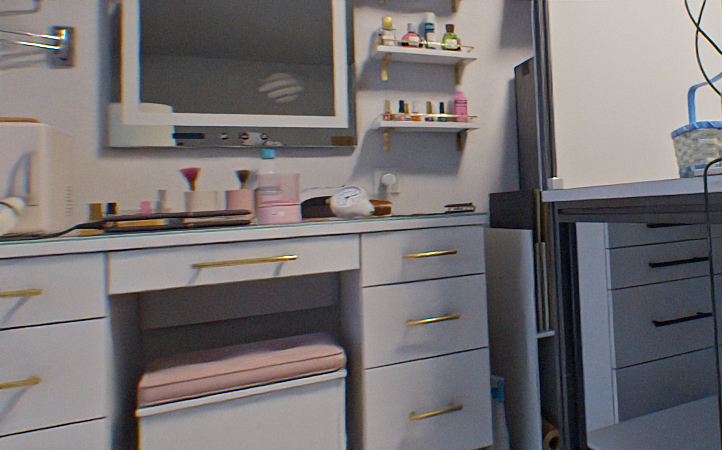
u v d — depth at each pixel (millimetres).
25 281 1163
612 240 1616
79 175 1568
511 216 1911
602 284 1634
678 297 1714
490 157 2159
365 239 1489
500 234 1933
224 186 1732
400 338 1511
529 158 2092
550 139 1399
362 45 1964
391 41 1953
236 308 1686
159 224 1460
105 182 1594
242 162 1760
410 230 1547
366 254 1487
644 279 1659
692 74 1675
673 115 1626
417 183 2017
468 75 2143
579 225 1744
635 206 1084
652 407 1636
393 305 1510
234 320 1716
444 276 1582
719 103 1718
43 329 1170
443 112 1993
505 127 2199
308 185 1845
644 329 1645
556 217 1357
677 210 994
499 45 2215
